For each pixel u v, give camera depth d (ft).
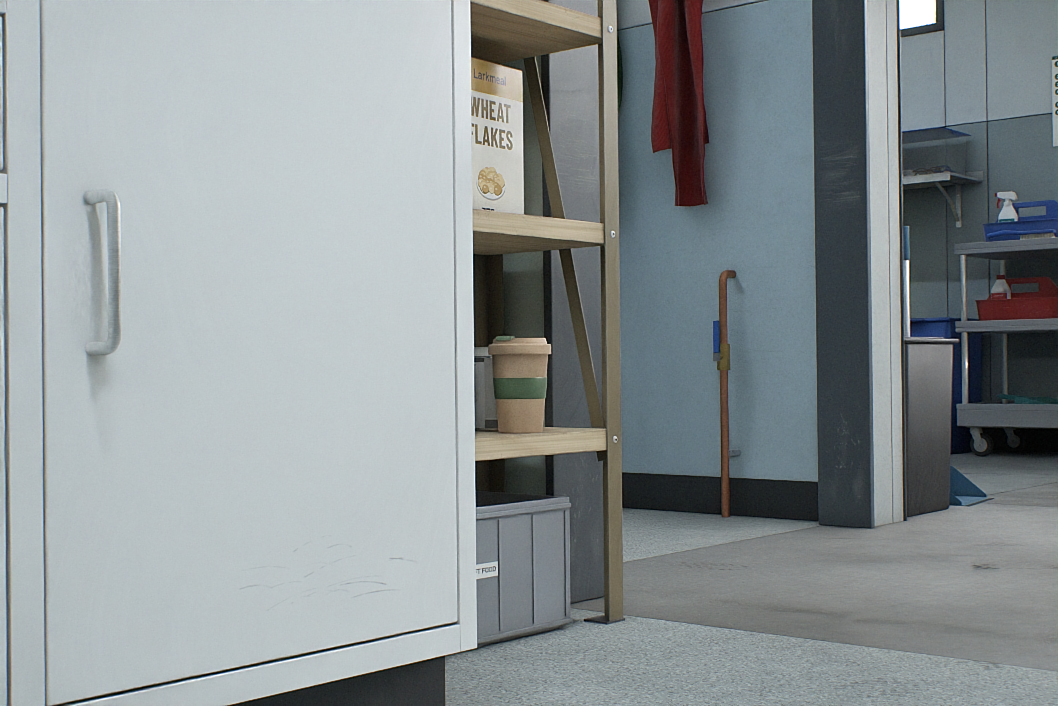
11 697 3.764
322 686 4.790
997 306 19.930
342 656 4.646
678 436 12.799
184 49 4.209
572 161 7.908
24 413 3.802
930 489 12.409
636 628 7.099
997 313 19.940
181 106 4.198
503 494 7.385
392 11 4.860
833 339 11.501
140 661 4.064
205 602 4.238
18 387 3.790
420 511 4.928
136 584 4.058
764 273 12.220
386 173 4.828
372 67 4.785
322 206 4.609
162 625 4.122
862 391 11.334
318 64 4.604
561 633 6.987
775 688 5.748
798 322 12.005
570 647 6.635
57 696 3.864
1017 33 21.056
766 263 12.207
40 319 3.842
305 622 4.529
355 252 4.715
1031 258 20.755
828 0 11.530
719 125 12.517
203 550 4.235
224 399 4.301
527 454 6.785
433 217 4.997
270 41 4.456
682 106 12.619
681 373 12.778
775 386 12.150
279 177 4.475
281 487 4.463
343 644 4.652
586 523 7.956
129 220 4.058
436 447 4.992
